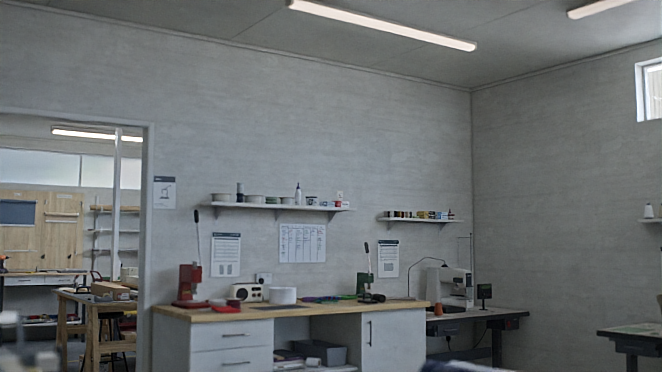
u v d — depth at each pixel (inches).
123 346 213.34
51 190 337.11
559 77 195.55
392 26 157.89
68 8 149.15
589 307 182.46
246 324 143.41
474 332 218.84
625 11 149.34
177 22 159.43
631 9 147.96
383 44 176.98
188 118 166.27
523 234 203.90
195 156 166.59
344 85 195.55
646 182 170.18
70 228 340.44
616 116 178.70
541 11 150.45
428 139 213.51
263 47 179.87
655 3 143.86
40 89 146.12
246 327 143.35
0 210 321.08
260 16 155.35
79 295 232.57
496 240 213.13
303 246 182.81
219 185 169.80
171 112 163.77
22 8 145.05
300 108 185.97
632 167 173.83
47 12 148.16
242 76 176.09
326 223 188.03
